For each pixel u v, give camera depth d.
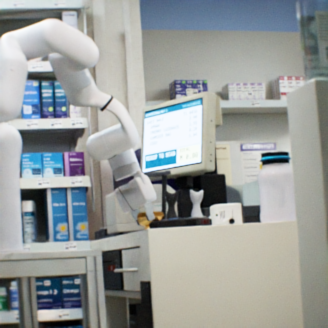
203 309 2.193
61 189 3.251
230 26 4.749
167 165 2.870
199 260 2.206
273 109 4.610
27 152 3.480
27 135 3.484
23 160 3.226
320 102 1.137
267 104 4.439
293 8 4.863
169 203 2.457
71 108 3.297
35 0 3.300
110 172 3.565
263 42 4.771
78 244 3.226
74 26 3.340
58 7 3.308
